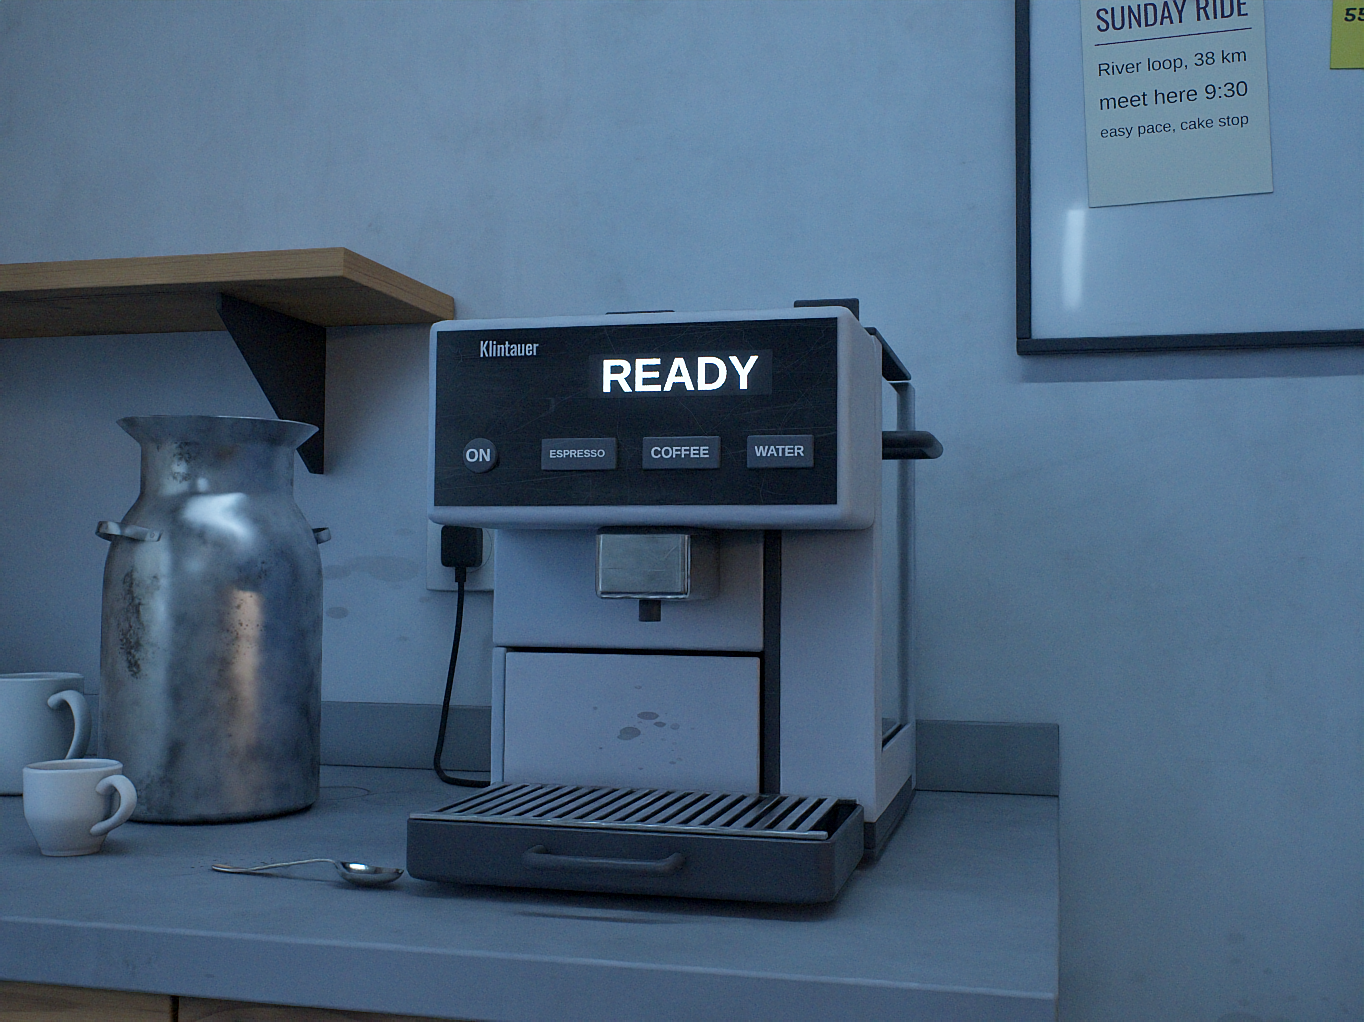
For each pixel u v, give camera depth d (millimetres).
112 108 1533
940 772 1276
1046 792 1254
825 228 1344
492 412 887
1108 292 1267
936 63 1327
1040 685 1277
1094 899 1257
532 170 1416
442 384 896
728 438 851
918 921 800
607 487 867
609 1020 713
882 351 1023
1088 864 1260
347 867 888
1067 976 1259
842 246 1339
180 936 771
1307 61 1237
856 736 940
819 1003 689
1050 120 1286
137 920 789
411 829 851
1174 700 1250
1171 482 1259
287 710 1116
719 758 952
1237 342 1234
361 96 1464
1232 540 1245
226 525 1100
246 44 1499
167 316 1402
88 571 1511
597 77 1405
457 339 895
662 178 1384
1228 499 1247
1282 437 1240
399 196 1448
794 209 1352
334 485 1449
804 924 791
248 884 881
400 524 1430
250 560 1099
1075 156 1279
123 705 1089
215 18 1509
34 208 1550
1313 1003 1211
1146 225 1262
